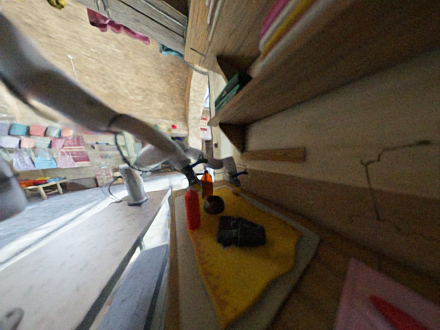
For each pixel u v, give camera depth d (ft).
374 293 0.583
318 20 0.447
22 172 8.488
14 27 0.369
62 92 0.523
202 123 18.370
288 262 0.736
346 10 0.392
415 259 0.693
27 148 8.215
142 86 10.922
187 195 1.031
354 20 0.424
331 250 0.844
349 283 0.631
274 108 1.256
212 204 1.334
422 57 0.597
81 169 10.343
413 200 0.673
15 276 0.797
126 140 10.870
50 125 8.493
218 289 0.605
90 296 0.663
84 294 0.674
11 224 4.748
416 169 0.653
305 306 0.547
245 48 1.431
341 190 0.963
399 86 0.666
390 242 0.769
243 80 1.085
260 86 0.825
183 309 0.542
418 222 0.668
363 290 0.597
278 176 1.532
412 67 0.624
